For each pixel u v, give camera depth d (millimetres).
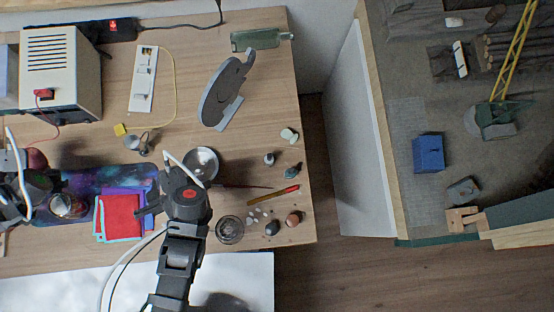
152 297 611
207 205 719
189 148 1000
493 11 947
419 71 999
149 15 1070
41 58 886
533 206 647
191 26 1066
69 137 1002
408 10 986
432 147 901
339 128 1536
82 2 672
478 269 1718
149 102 1016
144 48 1038
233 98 992
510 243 736
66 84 874
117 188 961
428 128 966
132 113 1018
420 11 986
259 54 1057
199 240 692
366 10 1049
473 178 942
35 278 973
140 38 1063
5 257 938
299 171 991
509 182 941
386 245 1735
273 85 1039
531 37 925
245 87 1037
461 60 950
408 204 926
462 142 961
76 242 947
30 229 952
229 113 1009
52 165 986
